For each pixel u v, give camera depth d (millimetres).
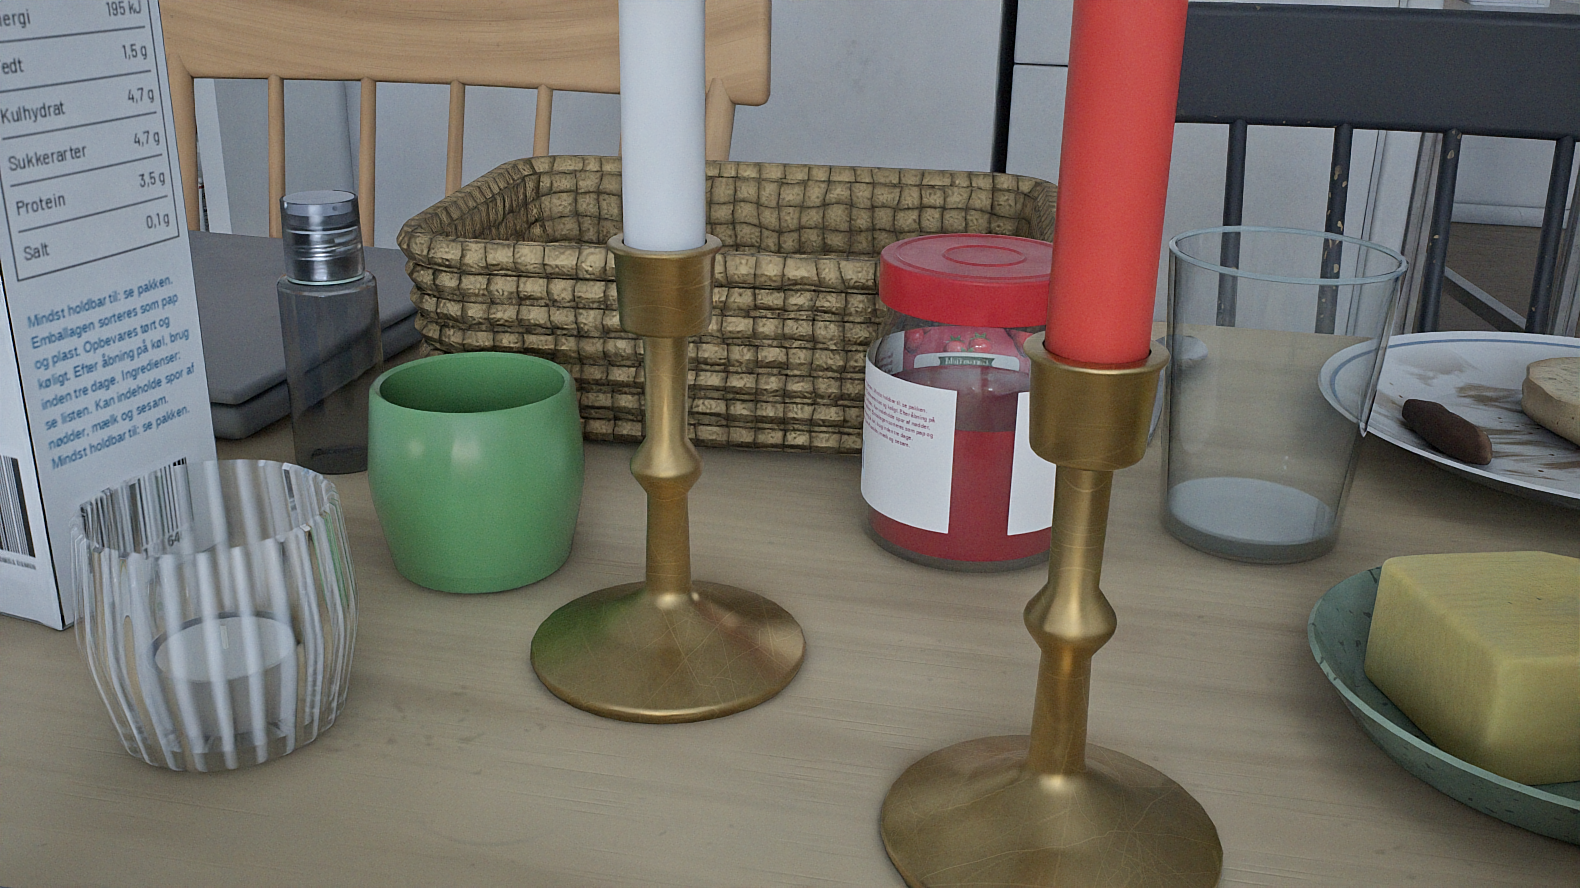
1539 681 348
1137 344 291
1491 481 521
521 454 436
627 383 556
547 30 945
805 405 554
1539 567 395
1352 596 431
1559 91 843
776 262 530
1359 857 340
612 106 2448
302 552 479
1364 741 387
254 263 734
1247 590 468
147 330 437
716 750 376
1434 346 668
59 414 412
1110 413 292
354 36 967
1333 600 424
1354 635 423
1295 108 877
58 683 400
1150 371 289
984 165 2361
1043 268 457
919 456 463
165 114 432
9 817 343
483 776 363
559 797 355
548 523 450
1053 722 326
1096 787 333
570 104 2461
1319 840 346
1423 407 586
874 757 375
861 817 350
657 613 407
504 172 672
